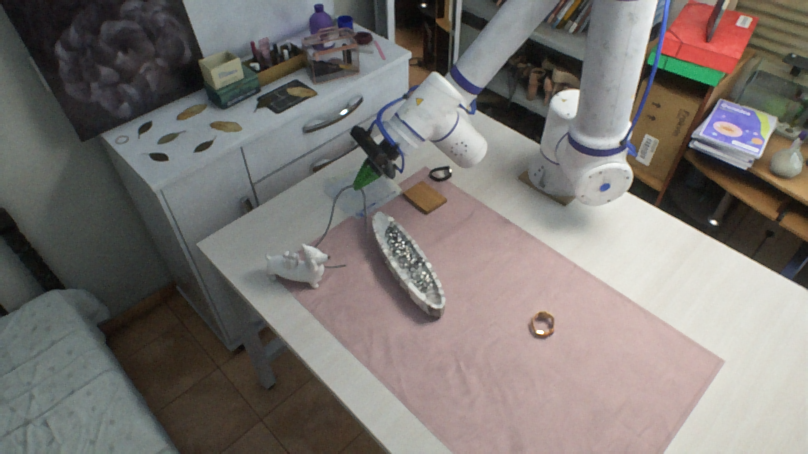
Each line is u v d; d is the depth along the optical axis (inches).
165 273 97.41
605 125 52.25
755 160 76.51
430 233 63.73
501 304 56.75
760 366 51.66
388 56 82.60
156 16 68.77
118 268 89.53
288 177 78.90
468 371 51.53
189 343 94.16
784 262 96.35
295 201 67.70
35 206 74.27
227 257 61.56
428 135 50.95
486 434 47.39
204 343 94.13
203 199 70.09
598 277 59.11
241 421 84.55
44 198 74.58
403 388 50.41
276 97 75.10
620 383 50.55
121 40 67.08
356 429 83.51
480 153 53.93
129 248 89.00
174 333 95.57
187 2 72.33
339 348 53.41
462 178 70.35
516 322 55.22
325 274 59.69
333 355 52.88
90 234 82.54
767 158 76.78
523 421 48.16
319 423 84.21
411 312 56.17
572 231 63.80
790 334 54.02
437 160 72.86
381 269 60.10
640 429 47.57
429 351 53.04
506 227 64.27
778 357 52.29
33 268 75.57
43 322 74.27
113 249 86.90
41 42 61.41
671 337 53.86
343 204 67.02
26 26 59.85
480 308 56.43
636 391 49.99
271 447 81.75
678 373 51.19
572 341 53.65
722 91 81.83
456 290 58.04
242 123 71.24
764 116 78.94
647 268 59.90
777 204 77.62
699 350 52.84
